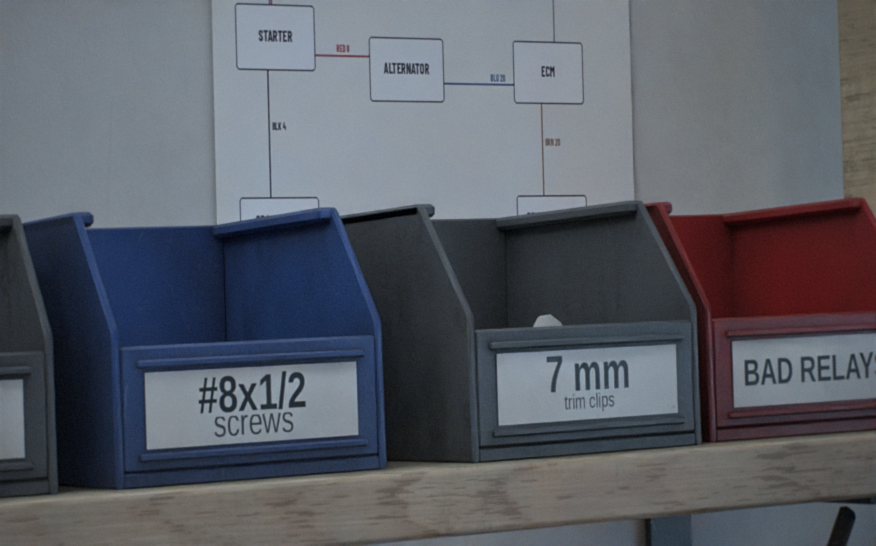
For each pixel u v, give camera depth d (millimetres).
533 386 920
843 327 1005
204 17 1070
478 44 1134
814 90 1229
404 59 1115
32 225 915
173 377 857
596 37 1165
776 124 1217
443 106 1124
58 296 892
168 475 856
